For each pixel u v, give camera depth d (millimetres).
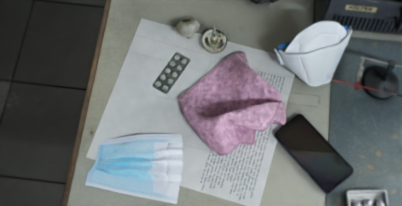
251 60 1257
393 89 1211
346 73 1242
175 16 1302
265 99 1196
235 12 1306
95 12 2224
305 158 1160
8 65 2136
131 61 1258
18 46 2167
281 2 1315
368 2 1163
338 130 1192
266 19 1298
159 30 1287
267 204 1134
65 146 2012
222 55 1262
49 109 2067
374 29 1259
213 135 1145
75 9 2229
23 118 2054
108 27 1292
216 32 1244
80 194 1144
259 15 1302
